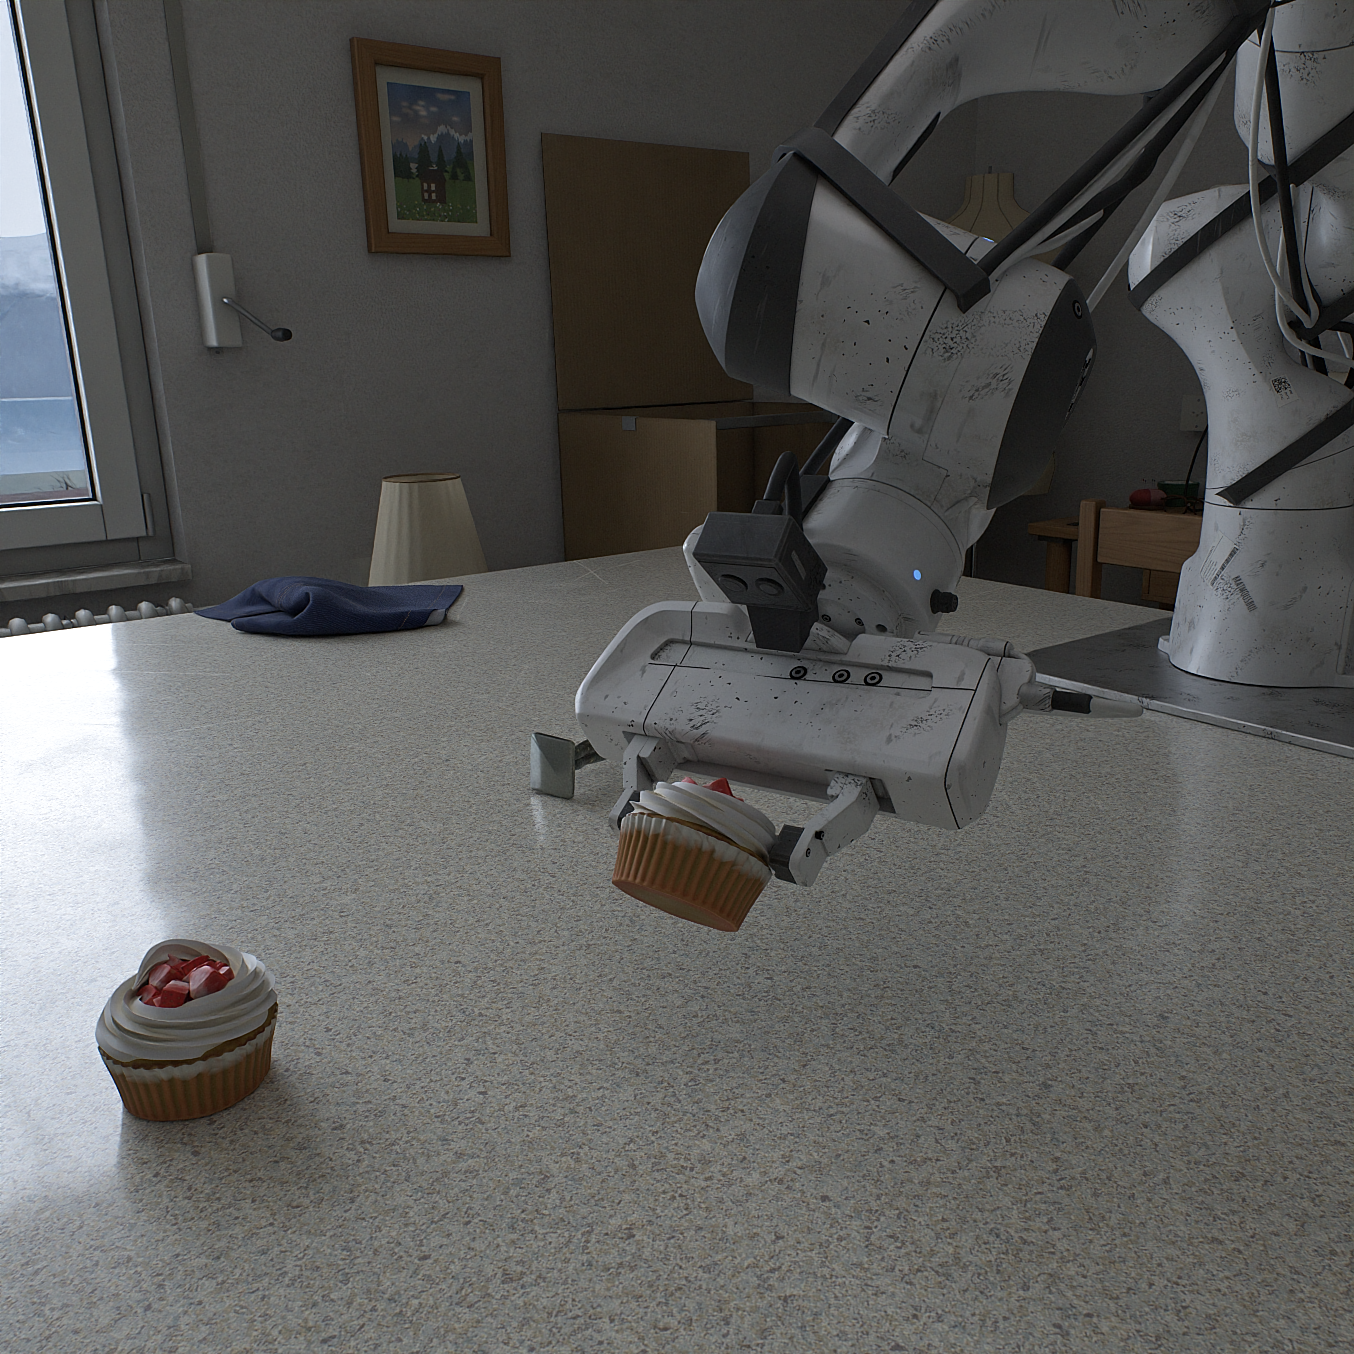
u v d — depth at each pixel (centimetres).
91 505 196.9
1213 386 98.0
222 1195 42.9
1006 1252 39.3
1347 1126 45.2
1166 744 87.3
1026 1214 40.9
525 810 77.8
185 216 192.7
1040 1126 45.4
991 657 52.1
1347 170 84.3
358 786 82.9
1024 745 87.8
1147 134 54.2
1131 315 269.7
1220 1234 39.9
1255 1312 36.8
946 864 68.1
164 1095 46.5
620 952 59.1
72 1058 51.6
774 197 53.0
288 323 205.1
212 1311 37.8
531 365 233.9
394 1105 47.6
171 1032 46.0
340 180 205.9
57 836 75.7
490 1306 37.6
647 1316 37.0
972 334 51.2
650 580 154.6
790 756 50.6
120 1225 41.7
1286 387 93.9
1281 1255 39.0
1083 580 196.5
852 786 48.9
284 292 203.8
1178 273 95.6
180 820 77.7
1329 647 96.9
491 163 218.5
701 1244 39.9
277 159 199.3
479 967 58.0
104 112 189.7
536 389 235.5
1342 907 62.2
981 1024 52.2
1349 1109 46.2
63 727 98.3
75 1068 50.9
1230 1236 39.9
